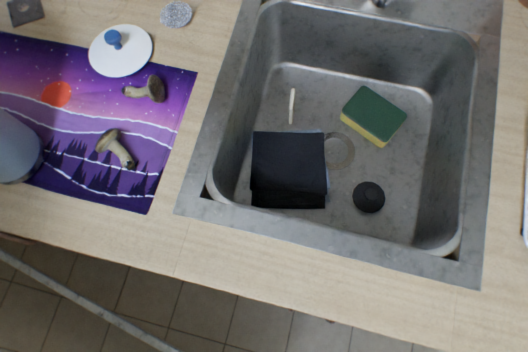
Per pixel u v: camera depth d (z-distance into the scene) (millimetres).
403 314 431
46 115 520
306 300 438
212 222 466
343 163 637
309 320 1253
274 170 629
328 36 613
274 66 695
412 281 442
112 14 571
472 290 437
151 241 464
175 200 479
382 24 563
